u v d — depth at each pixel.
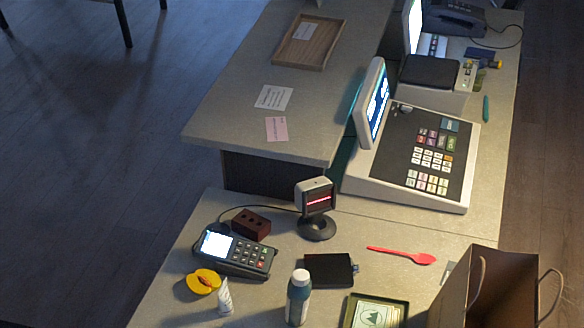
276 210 1.313
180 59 3.205
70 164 2.659
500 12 1.874
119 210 2.476
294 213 1.308
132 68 3.149
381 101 1.297
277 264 1.215
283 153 1.158
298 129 1.202
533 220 2.443
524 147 2.740
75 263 2.292
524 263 0.923
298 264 1.215
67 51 3.254
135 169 2.639
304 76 1.322
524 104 2.951
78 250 2.335
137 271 2.268
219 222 1.279
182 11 3.536
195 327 1.116
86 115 2.888
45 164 2.659
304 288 0.992
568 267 2.284
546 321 2.125
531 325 0.834
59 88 3.032
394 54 1.718
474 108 1.553
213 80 3.079
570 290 2.213
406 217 1.300
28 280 2.239
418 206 1.322
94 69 3.142
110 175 2.613
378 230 1.276
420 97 1.476
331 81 1.310
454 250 1.240
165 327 1.116
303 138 1.183
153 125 2.840
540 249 2.342
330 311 1.140
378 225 1.285
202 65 3.168
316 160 1.149
